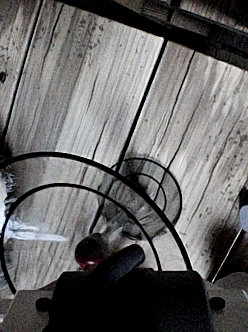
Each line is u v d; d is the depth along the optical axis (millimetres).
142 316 100
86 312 96
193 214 302
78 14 300
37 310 133
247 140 275
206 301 104
